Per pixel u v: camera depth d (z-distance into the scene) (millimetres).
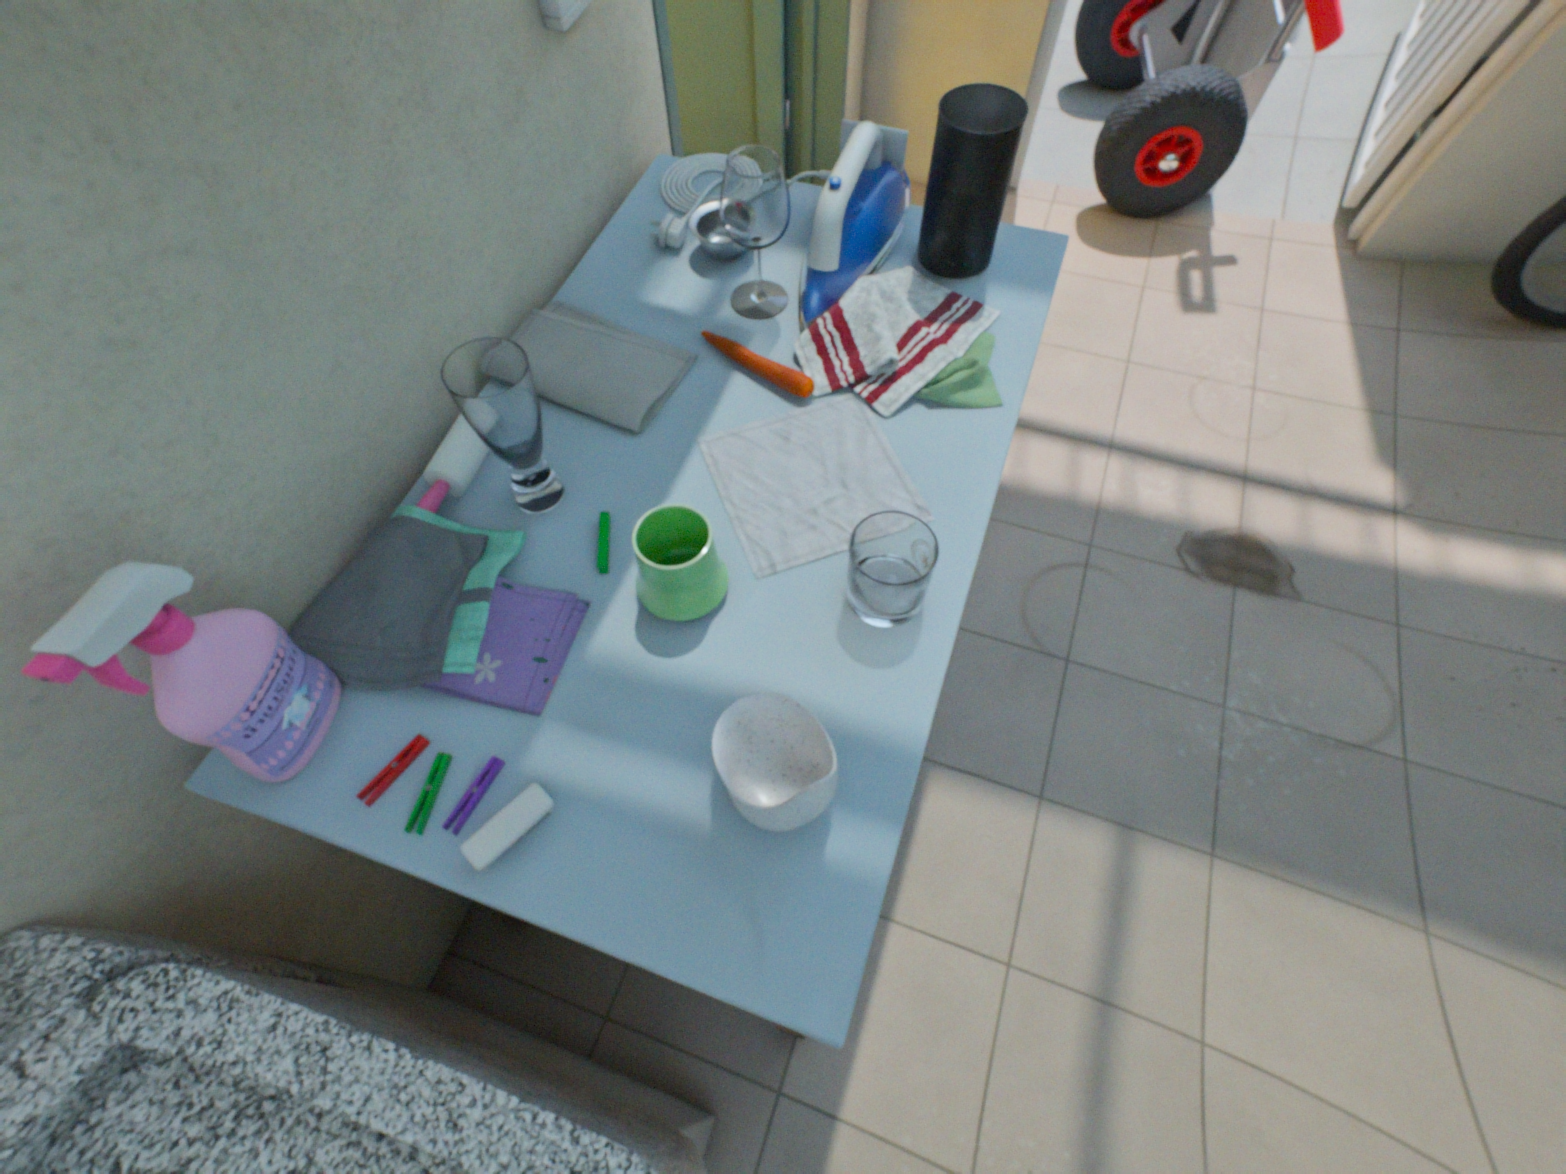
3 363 577
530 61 964
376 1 757
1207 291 2248
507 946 1419
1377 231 2240
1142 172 2297
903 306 1017
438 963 1401
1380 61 2728
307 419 798
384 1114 622
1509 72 2003
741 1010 1360
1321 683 1644
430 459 990
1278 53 2172
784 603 842
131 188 613
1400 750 1572
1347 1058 1327
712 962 668
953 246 1048
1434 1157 1282
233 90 660
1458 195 2148
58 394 604
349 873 1081
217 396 704
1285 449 1956
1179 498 1888
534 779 750
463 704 790
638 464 942
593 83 1094
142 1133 657
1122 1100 1291
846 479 924
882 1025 1345
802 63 2158
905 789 738
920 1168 1250
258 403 742
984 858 1478
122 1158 652
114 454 644
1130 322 2193
